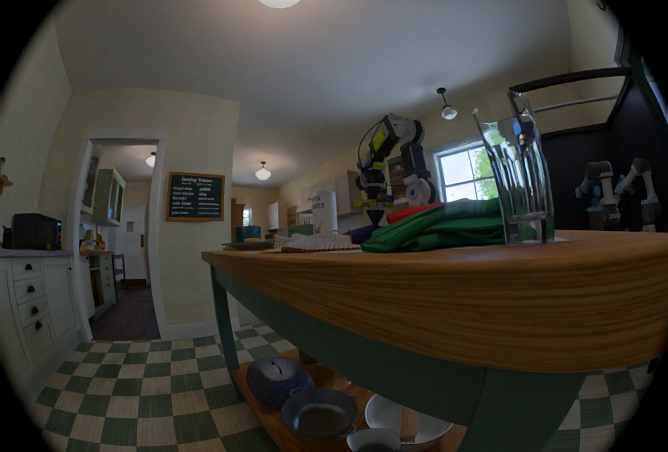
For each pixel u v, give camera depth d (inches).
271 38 49.97
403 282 3.41
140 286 142.42
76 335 27.46
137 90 49.96
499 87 64.73
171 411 23.30
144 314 76.97
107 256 77.92
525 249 2.72
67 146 29.63
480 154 591.43
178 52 42.79
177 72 52.46
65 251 28.85
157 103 57.84
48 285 17.41
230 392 35.96
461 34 42.02
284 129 117.90
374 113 105.18
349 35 51.55
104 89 37.55
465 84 70.38
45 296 14.86
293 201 221.66
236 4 31.79
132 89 48.09
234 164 161.71
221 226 77.52
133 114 50.93
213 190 75.71
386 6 37.23
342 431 16.77
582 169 29.97
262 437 23.31
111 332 46.64
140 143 57.03
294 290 6.34
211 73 60.22
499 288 2.14
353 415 20.19
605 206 14.33
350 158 154.05
